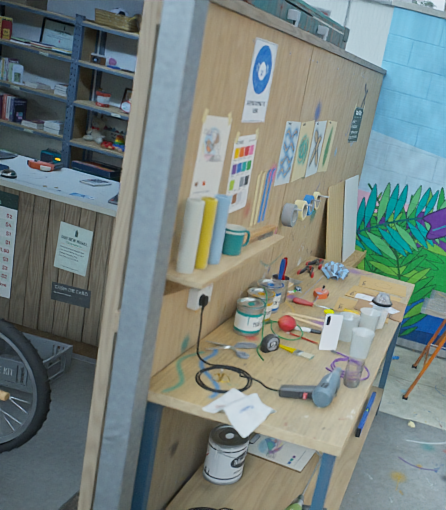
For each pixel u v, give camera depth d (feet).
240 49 6.563
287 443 9.844
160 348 6.608
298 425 6.335
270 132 8.176
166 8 4.904
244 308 7.915
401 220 15.809
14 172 12.064
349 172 14.082
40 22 18.472
